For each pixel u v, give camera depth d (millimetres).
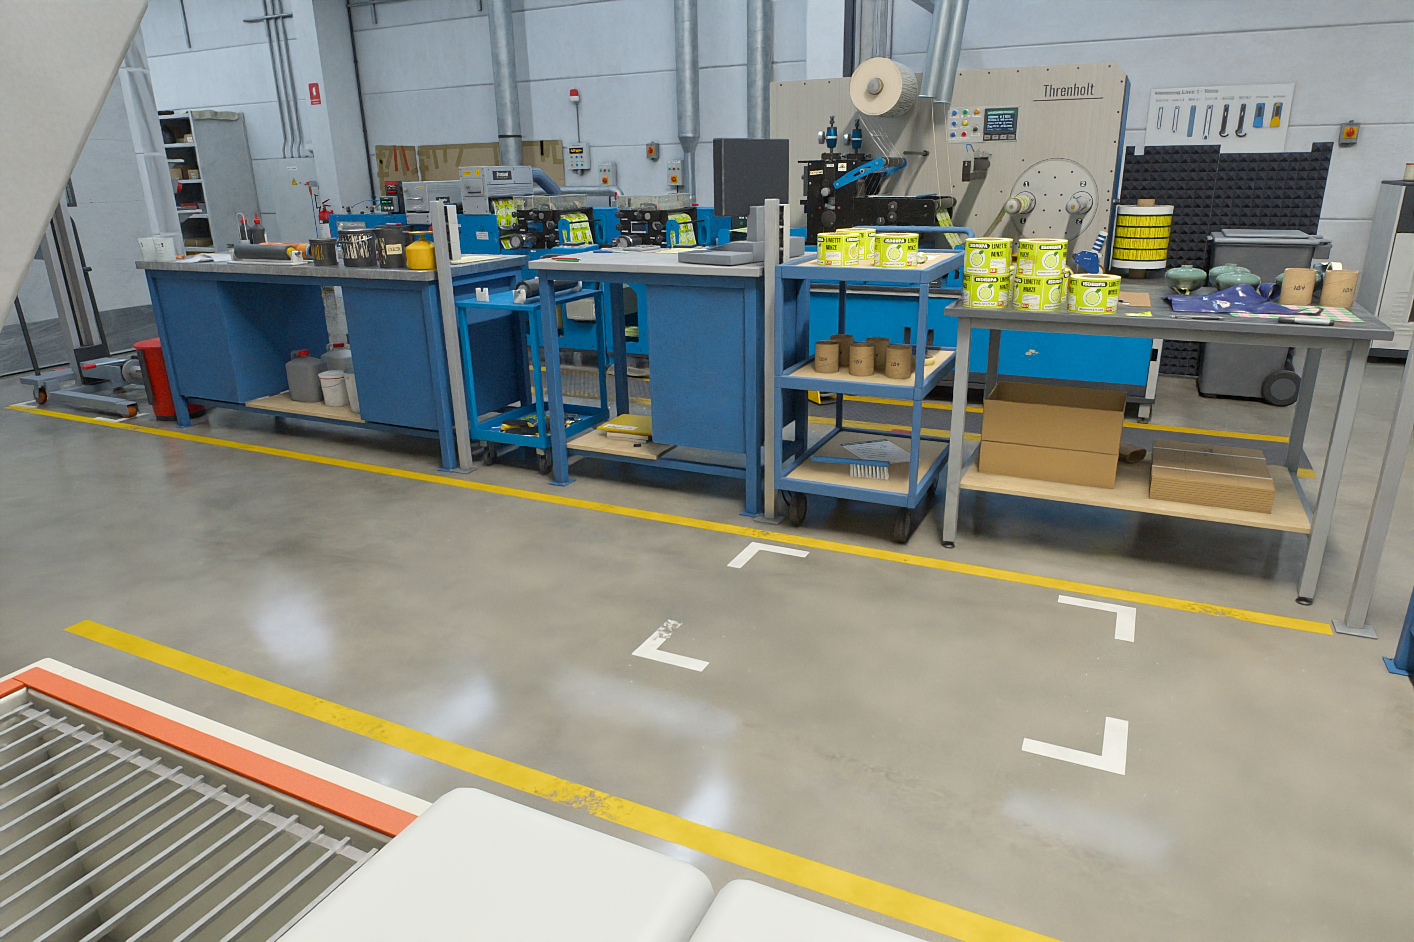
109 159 6667
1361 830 1767
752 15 7251
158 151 7058
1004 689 2278
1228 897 1616
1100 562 2985
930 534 3240
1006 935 1549
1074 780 1936
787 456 3697
